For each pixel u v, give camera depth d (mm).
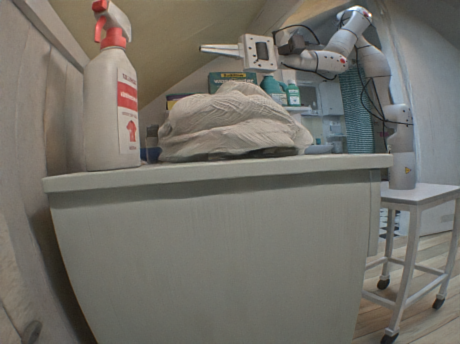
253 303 333
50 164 374
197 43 970
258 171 301
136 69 815
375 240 360
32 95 300
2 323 153
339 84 3885
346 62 660
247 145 346
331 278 351
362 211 347
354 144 3779
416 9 1694
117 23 293
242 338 337
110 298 296
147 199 293
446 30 1790
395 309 707
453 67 1635
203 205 306
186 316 318
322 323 361
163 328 314
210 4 655
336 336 372
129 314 303
